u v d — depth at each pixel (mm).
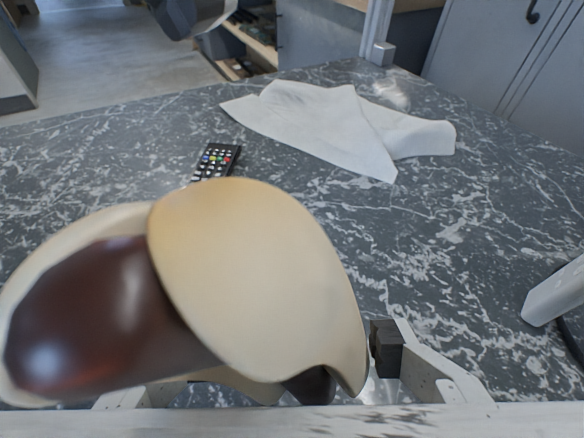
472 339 242
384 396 213
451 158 414
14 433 71
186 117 481
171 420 72
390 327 113
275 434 67
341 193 361
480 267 290
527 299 262
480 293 271
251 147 426
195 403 209
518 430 65
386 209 343
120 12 3816
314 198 354
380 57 631
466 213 341
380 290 272
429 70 884
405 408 72
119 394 89
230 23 1947
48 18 3587
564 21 584
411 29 869
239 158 407
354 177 382
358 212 339
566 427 65
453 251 303
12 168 386
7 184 364
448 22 784
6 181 368
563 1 575
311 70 621
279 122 458
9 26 2063
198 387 216
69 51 2835
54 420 74
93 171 384
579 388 219
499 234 320
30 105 2029
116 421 73
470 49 759
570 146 648
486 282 279
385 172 380
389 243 309
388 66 642
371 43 636
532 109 686
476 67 762
